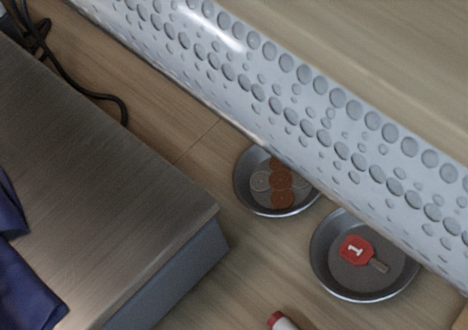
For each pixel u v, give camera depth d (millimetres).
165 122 1066
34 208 910
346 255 946
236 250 978
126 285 856
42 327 847
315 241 949
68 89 969
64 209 904
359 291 933
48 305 841
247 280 961
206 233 910
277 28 323
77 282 866
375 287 932
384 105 307
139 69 1107
